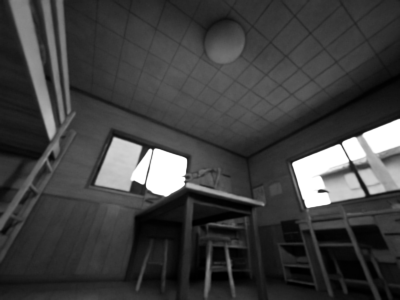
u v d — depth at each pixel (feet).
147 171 9.011
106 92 8.922
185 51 6.934
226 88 8.396
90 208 6.825
